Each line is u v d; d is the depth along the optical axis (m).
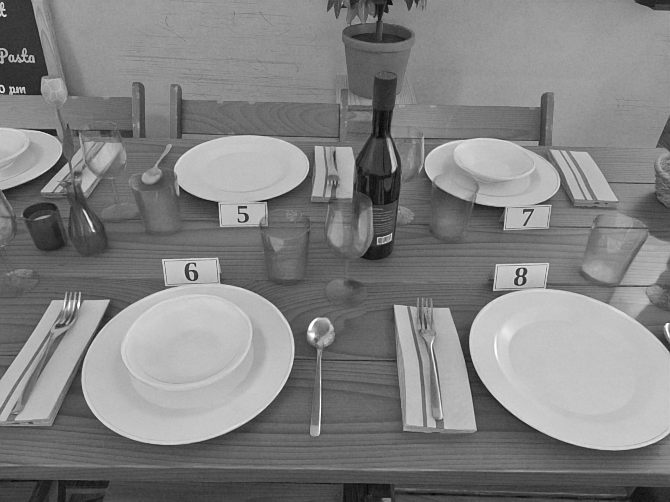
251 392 0.671
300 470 0.616
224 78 2.322
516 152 1.130
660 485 0.636
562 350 0.748
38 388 0.678
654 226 1.005
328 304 0.824
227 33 2.206
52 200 1.030
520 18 2.169
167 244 0.932
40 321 0.766
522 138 1.387
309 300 0.830
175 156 1.174
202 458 0.622
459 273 0.888
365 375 0.720
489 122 1.382
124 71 2.303
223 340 0.730
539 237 0.971
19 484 0.918
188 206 1.024
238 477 0.625
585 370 0.721
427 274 0.885
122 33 2.206
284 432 0.650
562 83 2.335
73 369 0.703
